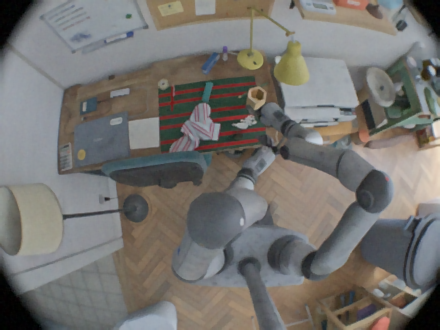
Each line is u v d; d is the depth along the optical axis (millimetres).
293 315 1478
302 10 550
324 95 974
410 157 1682
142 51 921
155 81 992
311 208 1623
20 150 658
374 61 1141
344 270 1534
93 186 1320
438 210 1272
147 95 977
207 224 317
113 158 915
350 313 1183
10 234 473
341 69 1000
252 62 979
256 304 453
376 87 1164
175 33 844
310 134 618
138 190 1647
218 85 984
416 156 1683
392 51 983
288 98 970
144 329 1154
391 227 1251
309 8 536
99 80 1064
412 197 1618
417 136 1696
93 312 1457
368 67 1232
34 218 460
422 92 938
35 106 767
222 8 714
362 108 1746
